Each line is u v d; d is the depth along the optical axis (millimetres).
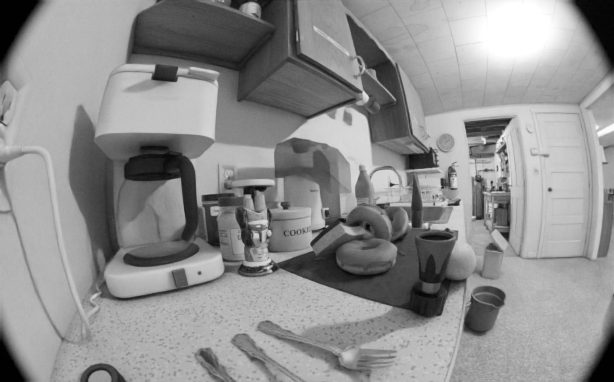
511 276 1184
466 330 828
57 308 52
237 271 301
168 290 209
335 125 1034
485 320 738
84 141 171
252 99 640
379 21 816
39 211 57
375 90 1035
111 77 132
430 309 137
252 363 107
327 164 733
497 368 393
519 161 1513
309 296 216
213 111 257
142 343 97
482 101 1571
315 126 915
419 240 150
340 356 109
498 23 414
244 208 290
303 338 132
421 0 544
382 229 324
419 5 589
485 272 1399
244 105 641
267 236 316
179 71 199
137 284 166
